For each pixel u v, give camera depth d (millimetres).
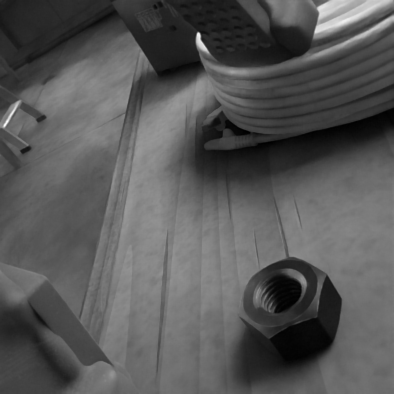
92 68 4070
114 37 4406
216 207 288
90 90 3690
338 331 193
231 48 164
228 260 251
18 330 101
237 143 309
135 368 232
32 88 4561
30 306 100
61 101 3851
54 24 5201
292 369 191
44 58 5183
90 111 3366
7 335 100
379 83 247
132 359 237
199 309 237
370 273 204
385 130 262
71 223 2371
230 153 323
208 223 281
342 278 209
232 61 169
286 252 235
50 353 105
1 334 98
